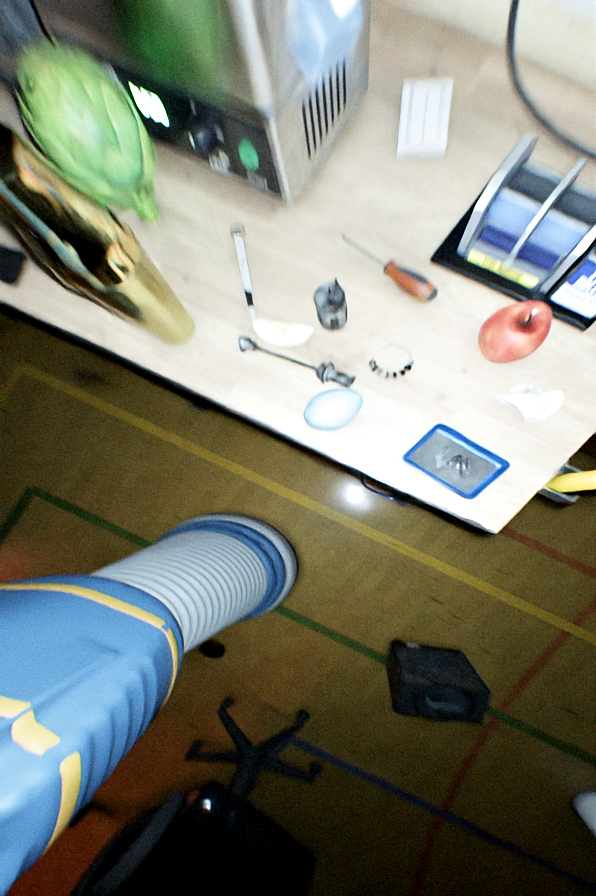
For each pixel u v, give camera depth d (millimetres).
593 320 362
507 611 1286
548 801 1385
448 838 1452
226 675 1436
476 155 358
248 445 1284
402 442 408
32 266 418
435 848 1465
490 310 378
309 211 381
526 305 323
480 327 382
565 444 392
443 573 1287
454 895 1491
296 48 127
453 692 1039
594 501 1200
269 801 1508
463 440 394
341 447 415
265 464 1289
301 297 395
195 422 1290
